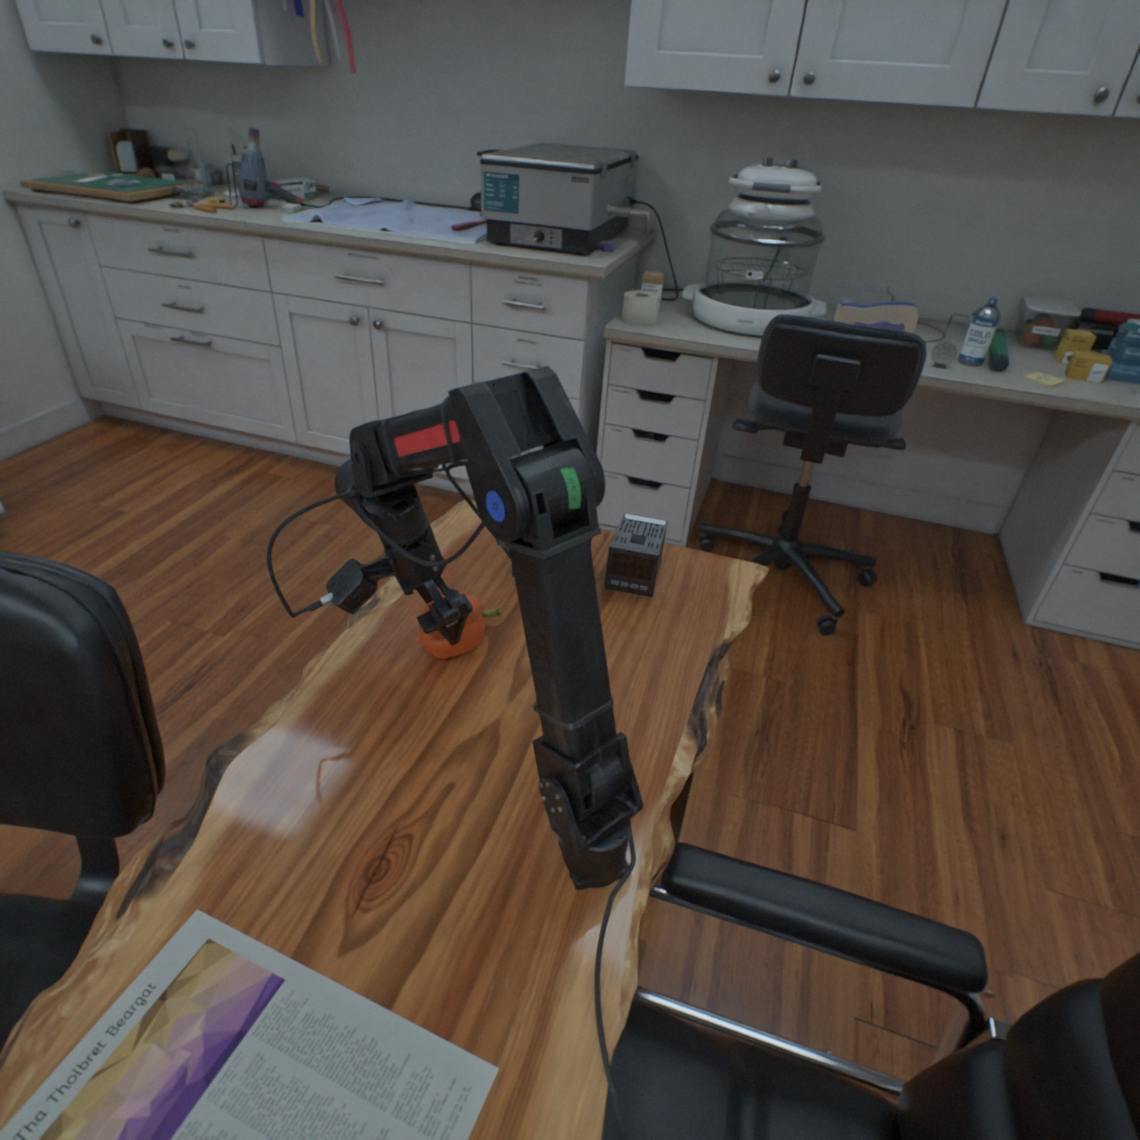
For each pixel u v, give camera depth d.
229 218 2.423
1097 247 2.204
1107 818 1.702
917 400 2.603
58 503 2.645
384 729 0.824
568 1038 0.573
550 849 0.708
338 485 0.816
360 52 2.623
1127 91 1.720
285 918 0.642
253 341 2.680
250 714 1.853
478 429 0.521
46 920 0.945
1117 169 2.095
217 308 2.657
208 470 2.895
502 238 2.229
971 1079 0.655
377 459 0.707
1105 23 1.679
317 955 0.617
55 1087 0.532
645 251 2.651
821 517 2.797
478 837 0.716
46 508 2.614
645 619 1.007
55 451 2.972
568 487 0.539
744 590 1.073
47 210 2.684
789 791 1.726
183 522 2.576
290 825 0.718
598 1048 0.568
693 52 1.973
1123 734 1.926
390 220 2.466
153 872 0.677
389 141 2.755
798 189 1.981
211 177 2.950
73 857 1.512
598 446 2.476
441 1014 0.583
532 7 2.373
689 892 0.774
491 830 0.723
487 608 1.012
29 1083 0.534
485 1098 0.537
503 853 0.703
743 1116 0.763
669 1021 0.828
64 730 0.804
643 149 2.480
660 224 2.444
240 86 2.837
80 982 0.595
